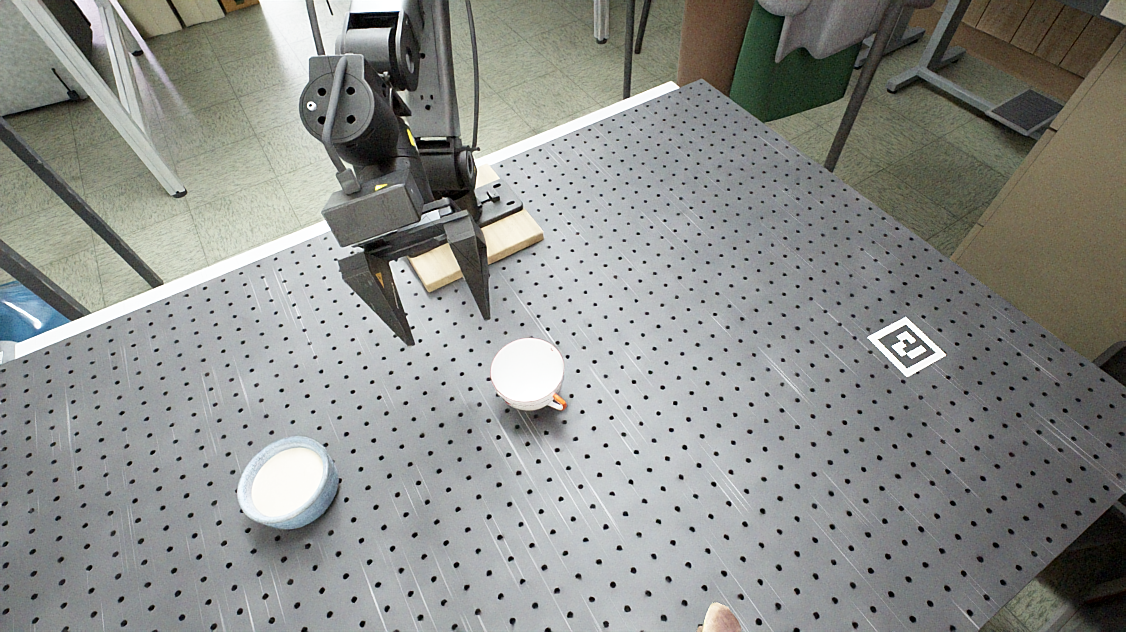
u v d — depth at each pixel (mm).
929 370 709
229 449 673
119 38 2258
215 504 642
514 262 834
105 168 2135
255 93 2402
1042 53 2210
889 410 679
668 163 955
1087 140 1065
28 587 589
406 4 542
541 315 776
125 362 749
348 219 427
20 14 2113
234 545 608
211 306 801
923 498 617
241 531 616
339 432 682
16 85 2259
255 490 605
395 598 573
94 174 2116
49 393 725
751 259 825
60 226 1956
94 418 702
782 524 605
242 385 724
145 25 2656
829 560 583
